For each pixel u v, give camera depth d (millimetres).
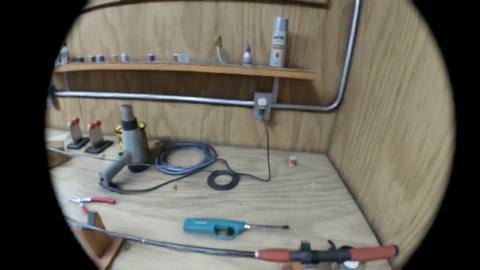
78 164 624
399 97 421
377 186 480
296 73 600
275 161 762
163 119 828
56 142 604
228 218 482
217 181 621
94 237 313
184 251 383
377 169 489
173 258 365
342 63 699
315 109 756
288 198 566
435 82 308
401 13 395
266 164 737
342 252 295
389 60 460
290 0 619
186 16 658
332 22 643
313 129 814
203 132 845
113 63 608
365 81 579
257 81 743
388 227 410
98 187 532
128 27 676
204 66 604
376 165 496
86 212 423
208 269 351
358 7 597
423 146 338
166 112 814
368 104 558
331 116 787
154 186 571
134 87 774
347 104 698
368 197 515
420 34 338
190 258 370
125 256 348
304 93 754
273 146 857
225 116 809
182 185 589
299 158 797
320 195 585
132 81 764
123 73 751
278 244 418
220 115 808
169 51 711
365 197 530
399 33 413
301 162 767
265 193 582
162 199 523
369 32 554
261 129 826
